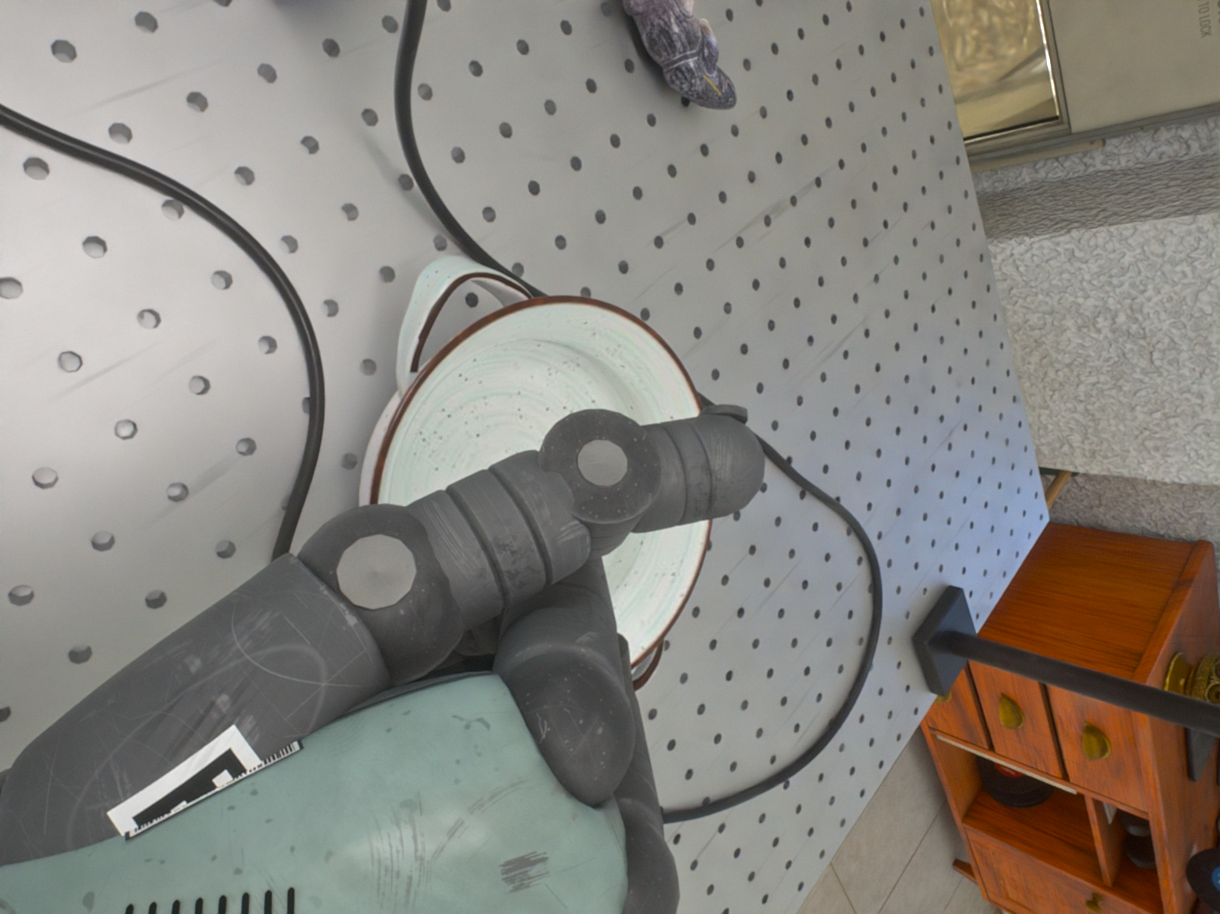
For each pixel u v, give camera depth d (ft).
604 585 0.518
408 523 0.400
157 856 0.283
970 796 6.453
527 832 0.321
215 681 0.325
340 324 0.890
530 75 1.016
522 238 1.031
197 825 0.293
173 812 0.298
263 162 0.822
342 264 0.885
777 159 1.350
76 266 0.727
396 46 0.901
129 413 0.765
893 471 1.652
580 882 0.335
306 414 0.875
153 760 0.303
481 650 0.551
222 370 0.816
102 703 0.324
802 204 1.386
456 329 0.982
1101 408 3.907
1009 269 3.812
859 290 1.517
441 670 0.575
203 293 0.798
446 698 0.344
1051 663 1.623
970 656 1.757
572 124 1.064
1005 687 4.923
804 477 1.438
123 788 0.297
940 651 1.776
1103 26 3.479
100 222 0.735
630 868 0.370
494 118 0.989
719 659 1.354
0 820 0.296
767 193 1.325
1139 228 3.280
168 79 0.760
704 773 1.356
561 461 0.437
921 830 6.756
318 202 0.862
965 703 5.338
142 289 0.763
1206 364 3.413
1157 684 4.190
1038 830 6.065
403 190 0.922
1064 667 1.601
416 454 0.935
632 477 0.443
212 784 0.306
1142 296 3.439
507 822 0.317
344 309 0.891
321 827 0.294
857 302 1.516
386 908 0.293
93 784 0.297
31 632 0.729
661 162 1.170
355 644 0.358
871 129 1.497
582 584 0.484
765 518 1.398
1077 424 4.055
